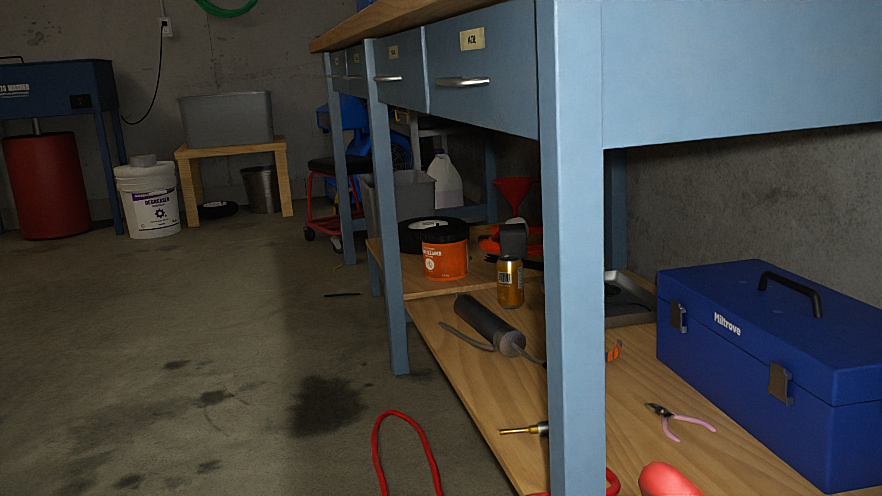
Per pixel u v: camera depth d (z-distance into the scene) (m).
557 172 0.630
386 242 1.812
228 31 4.311
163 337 2.314
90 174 4.327
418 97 1.257
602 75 0.617
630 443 1.109
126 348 2.241
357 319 2.351
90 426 1.745
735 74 0.655
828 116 0.688
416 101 1.278
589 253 0.654
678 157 1.715
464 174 3.671
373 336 2.194
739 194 1.506
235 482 1.460
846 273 1.245
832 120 0.690
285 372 1.977
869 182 1.172
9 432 1.744
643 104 0.642
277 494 1.408
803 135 1.304
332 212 4.128
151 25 4.209
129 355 2.181
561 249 0.647
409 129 3.068
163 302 2.679
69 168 3.916
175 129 4.375
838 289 1.268
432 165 3.237
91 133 4.274
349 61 2.169
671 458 1.061
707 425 1.132
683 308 1.261
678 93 0.647
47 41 4.107
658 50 0.633
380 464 1.488
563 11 0.595
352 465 1.492
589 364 0.682
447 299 1.838
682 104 0.650
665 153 1.770
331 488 1.415
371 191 2.563
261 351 2.139
